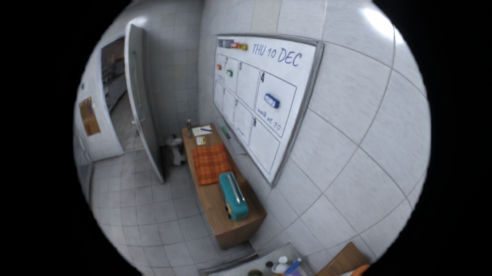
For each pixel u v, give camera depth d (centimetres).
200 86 178.4
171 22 125.2
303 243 49.5
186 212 146.6
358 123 26.5
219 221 67.8
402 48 10.2
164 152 218.7
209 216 69.2
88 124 114.6
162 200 150.2
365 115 24.5
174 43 147.6
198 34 156.3
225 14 73.9
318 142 38.4
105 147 158.9
